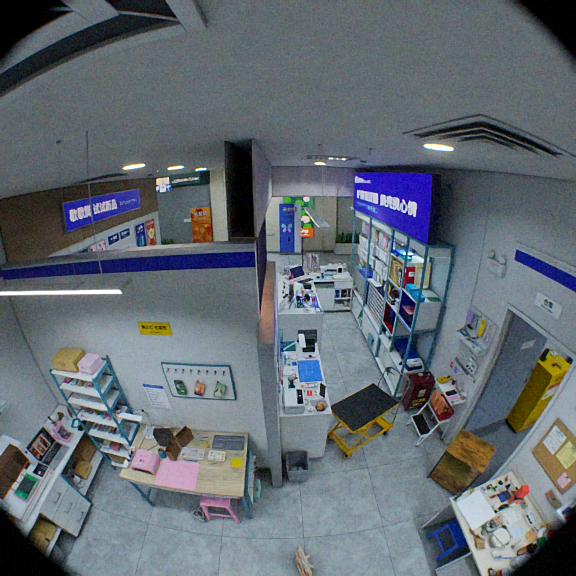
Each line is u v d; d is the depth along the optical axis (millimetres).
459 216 2626
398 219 3423
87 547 1267
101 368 1848
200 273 1706
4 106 257
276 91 615
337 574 1388
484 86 367
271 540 1759
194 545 1620
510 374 2177
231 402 2144
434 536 1569
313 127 1159
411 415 3005
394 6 199
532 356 2117
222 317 1830
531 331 1970
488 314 2187
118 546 1399
